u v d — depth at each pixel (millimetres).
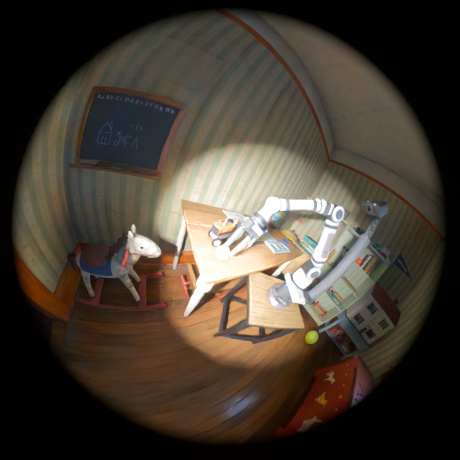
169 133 424
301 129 743
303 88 399
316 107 586
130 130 305
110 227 532
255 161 802
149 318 510
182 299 784
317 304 1098
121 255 361
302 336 753
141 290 601
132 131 315
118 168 371
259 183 963
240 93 404
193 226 505
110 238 566
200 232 491
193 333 573
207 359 427
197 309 767
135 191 527
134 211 590
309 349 588
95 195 369
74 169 194
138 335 365
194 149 563
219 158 671
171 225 807
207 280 297
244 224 378
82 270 240
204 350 484
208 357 443
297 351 577
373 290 477
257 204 1121
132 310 467
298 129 733
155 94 244
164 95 272
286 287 491
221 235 463
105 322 278
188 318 664
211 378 302
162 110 323
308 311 1129
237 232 421
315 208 328
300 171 1124
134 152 391
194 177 678
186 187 694
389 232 512
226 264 392
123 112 217
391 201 472
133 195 533
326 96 417
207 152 611
